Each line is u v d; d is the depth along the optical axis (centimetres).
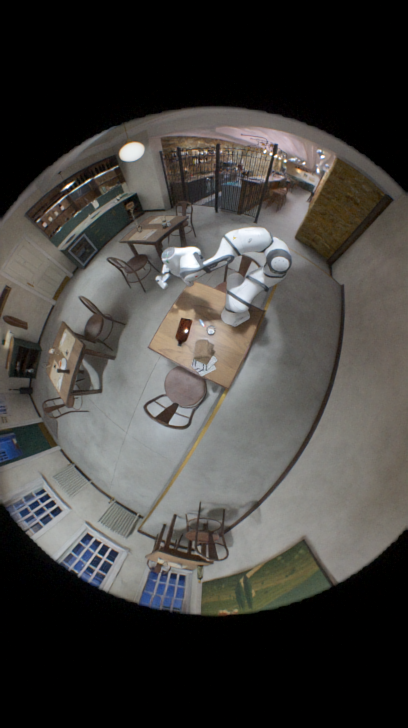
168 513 109.7
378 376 64.7
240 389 134.3
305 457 109.4
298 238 209.9
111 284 189.2
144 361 173.5
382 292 64.5
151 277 189.8
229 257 43.1
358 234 83.5
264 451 126.3
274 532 56.1
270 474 121.9
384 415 45.2
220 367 99.0
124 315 181.2
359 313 108.1
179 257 49.1
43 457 82.0
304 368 137.7
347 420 84.1
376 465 30.1
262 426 129.9
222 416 130.9
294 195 298.1
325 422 112.9
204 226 210.1
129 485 146.5
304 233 185.8
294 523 51.4
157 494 146.8
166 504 112.8
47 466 76.0
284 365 137.7
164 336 101.0
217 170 92.4
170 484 118.3
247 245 38.0
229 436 128.4
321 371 137.7
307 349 140.4
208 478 121.3
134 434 160.8
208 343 98.1
